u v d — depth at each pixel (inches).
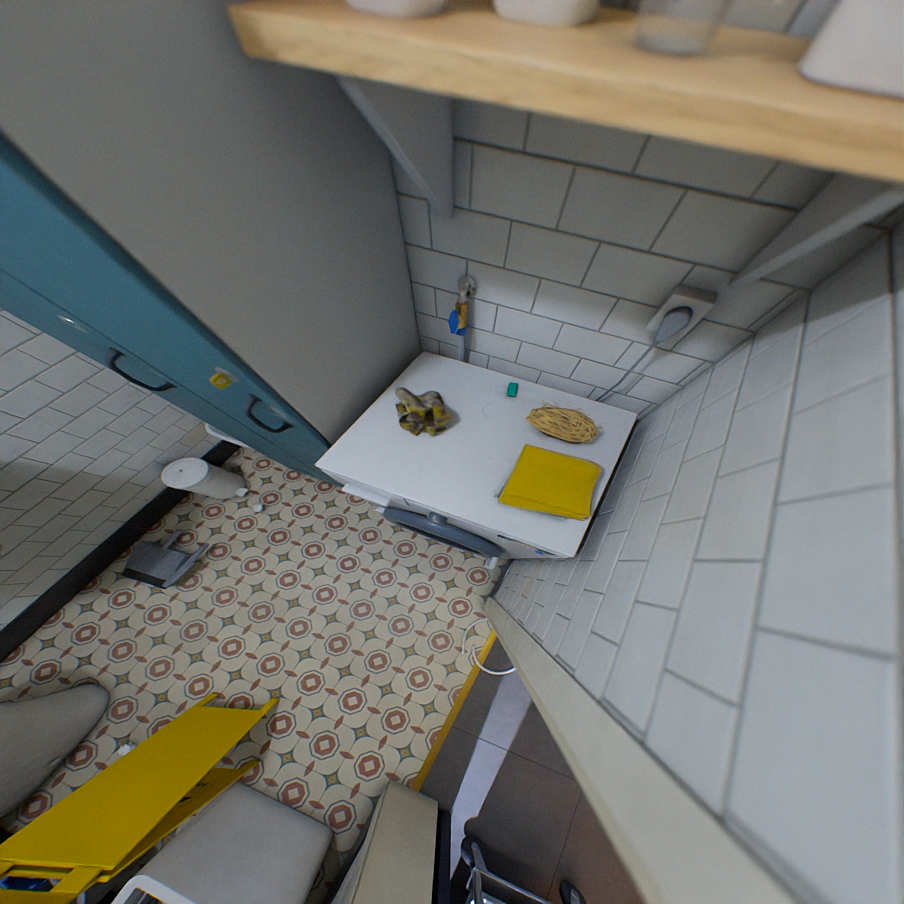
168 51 8.35
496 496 22.25
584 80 7.31
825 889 4.97
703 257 15.47
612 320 20.49
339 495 56.52
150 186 9.38
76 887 21.21
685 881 6.45
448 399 26.02
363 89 9.91
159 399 43.33
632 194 14.17
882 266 11.63
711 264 15.63
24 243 10.61
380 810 35.55
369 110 10.59
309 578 50.15
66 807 26.40
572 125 12.78
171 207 10.01
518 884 36.40
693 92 6.94
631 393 26.27
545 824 38.72
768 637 7.91
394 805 36.22
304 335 17.34
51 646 44.74
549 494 19.99
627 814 8.40
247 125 10.54
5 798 34.56
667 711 9.35
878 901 4.50
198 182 10.25
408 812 35.98
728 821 6.57
